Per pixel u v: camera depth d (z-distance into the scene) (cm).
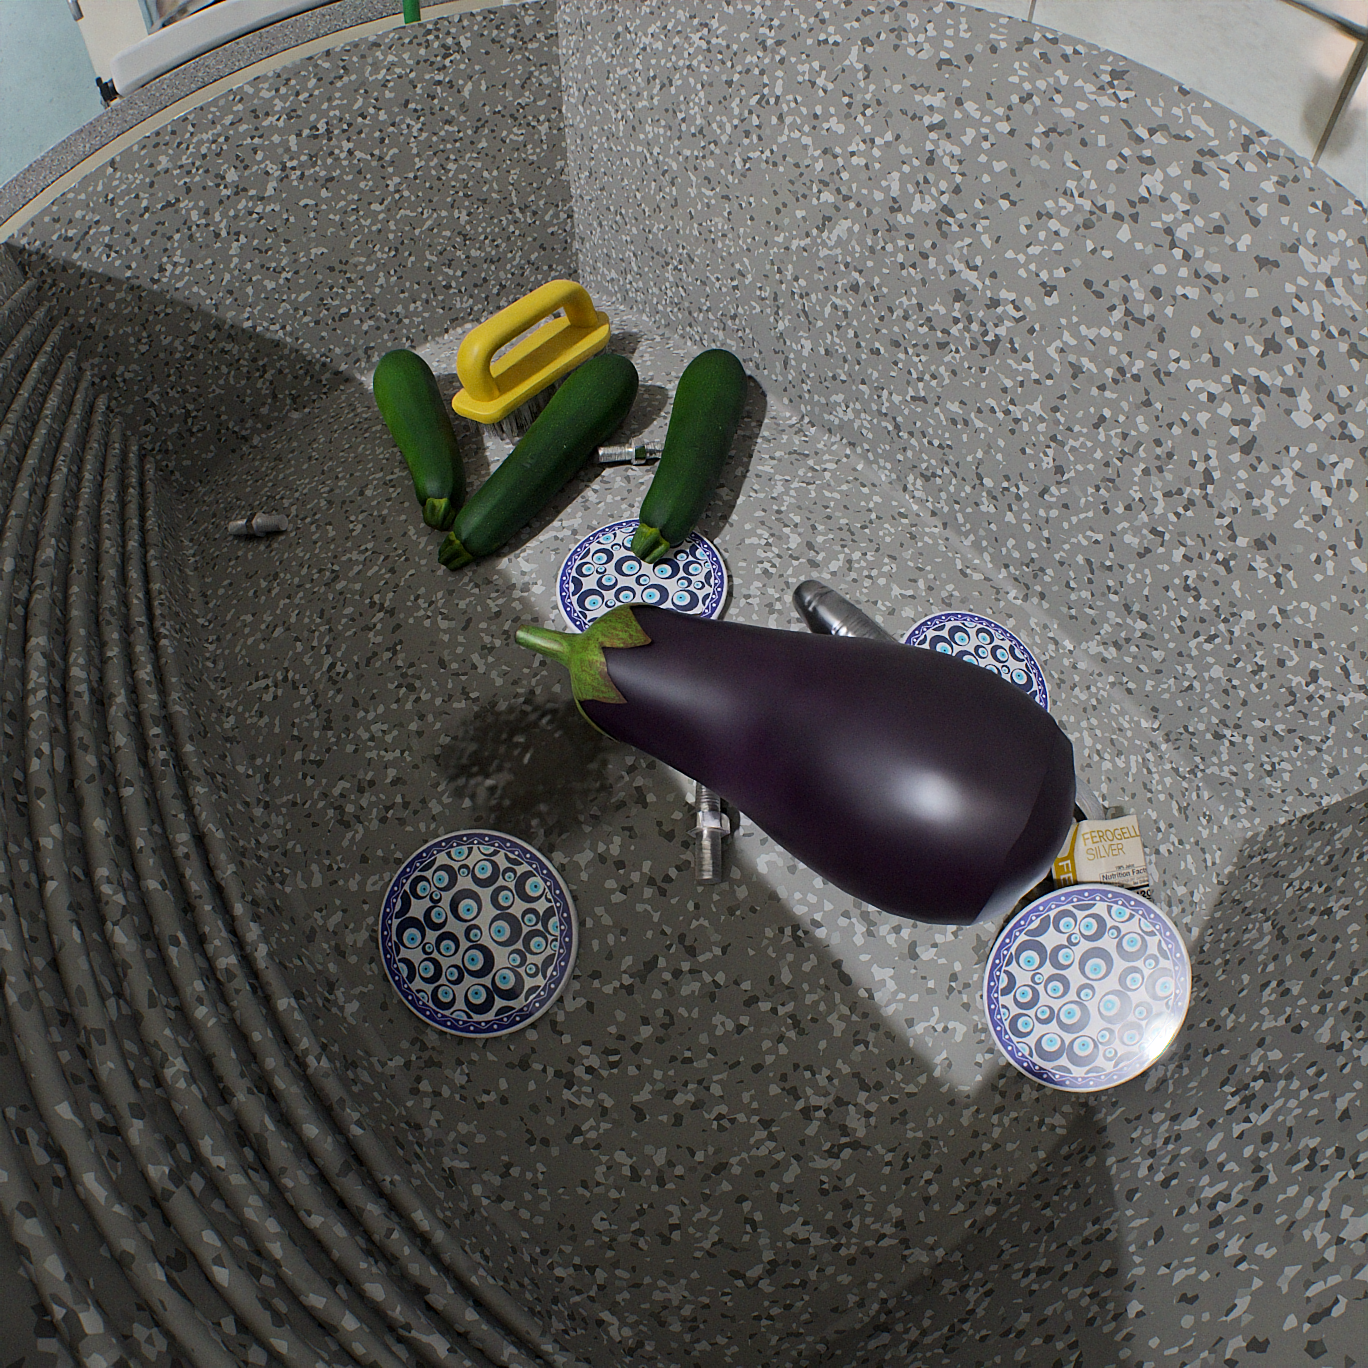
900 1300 15.9
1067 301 20.0
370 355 42.3
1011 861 15.9
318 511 36.0
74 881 11.0
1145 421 20.7
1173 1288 7.1
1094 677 31.4
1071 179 15.5
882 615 32.8
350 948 23.7
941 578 34.2
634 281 44.3
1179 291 15.3
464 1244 15.2
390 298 39.3
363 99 23.2
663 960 24.4
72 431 18.9
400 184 31.5
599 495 36.4
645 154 32.3
